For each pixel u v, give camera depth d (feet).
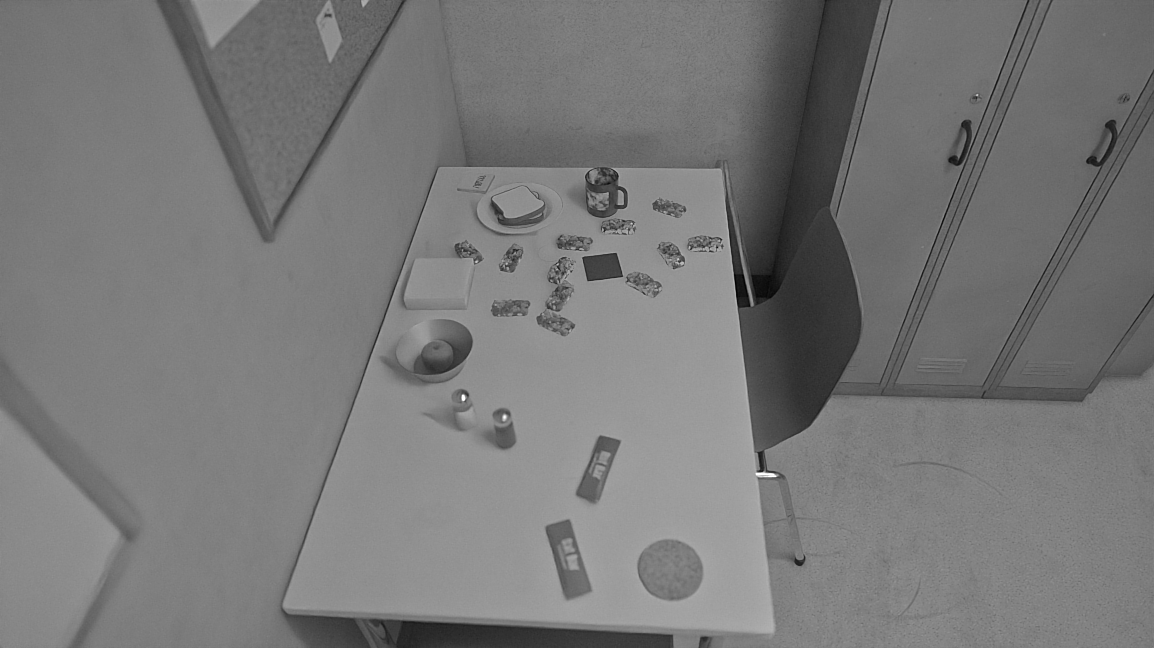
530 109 7.108
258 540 3.511
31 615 2.143
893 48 4.954
